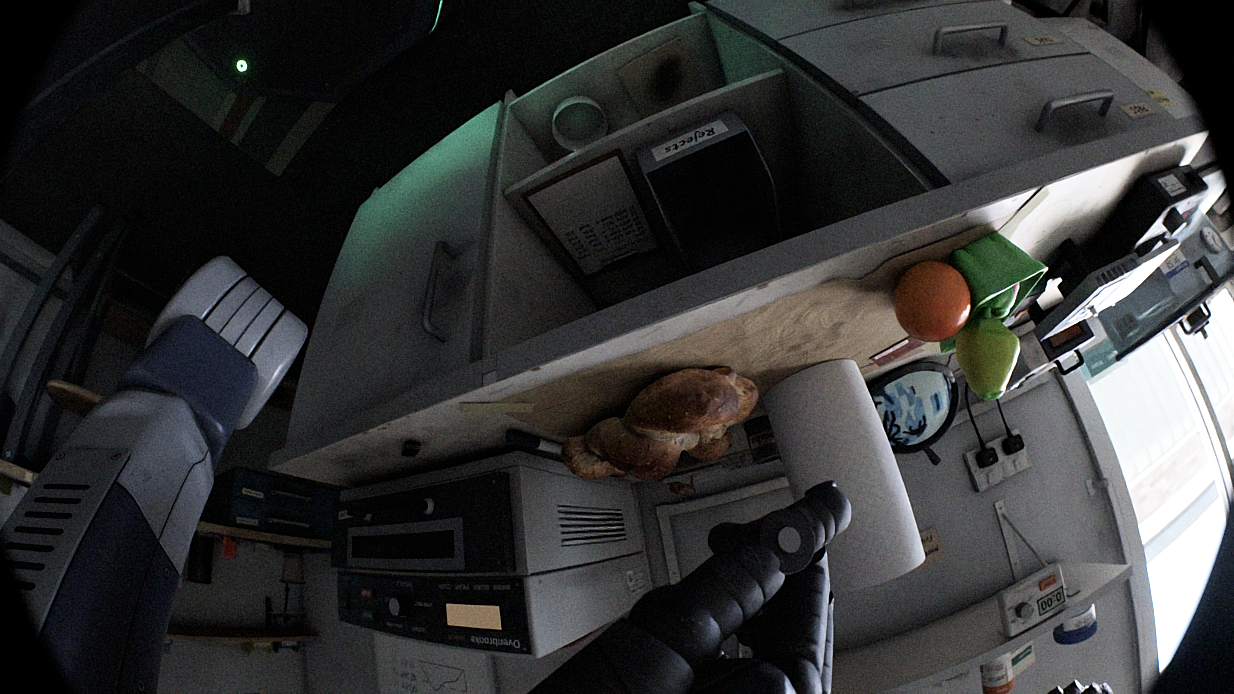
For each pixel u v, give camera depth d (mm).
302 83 402
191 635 606
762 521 82
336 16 336
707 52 606
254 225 822
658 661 57
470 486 404
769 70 429
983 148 202
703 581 72
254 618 959
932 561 507
